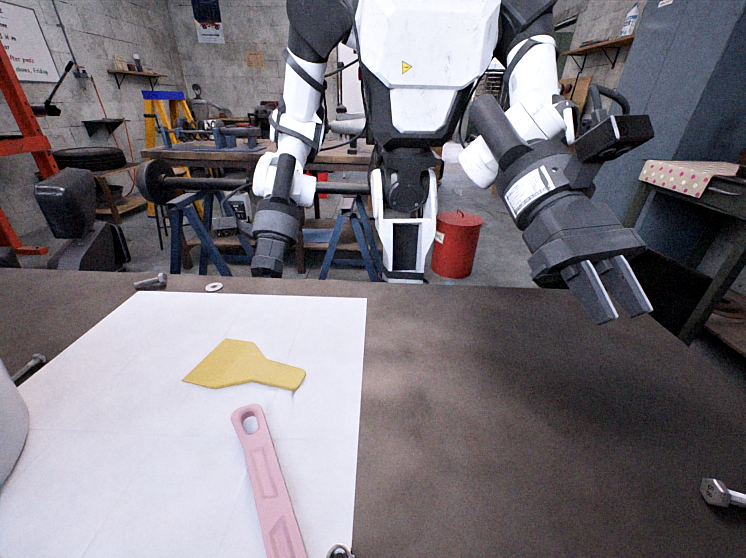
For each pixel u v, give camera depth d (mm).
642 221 2187
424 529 225
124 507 232
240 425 275
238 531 221
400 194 847
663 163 1794
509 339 407
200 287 503
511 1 608
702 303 1573
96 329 407
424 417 304
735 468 267
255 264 553
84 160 3000
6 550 209
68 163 2988
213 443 276
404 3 554
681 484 255
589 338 411
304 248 2358
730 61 1728
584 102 3425
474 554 213
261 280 526
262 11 4786
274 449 255
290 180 597
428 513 233
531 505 239
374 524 227
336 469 259
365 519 229
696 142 1930
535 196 345
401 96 658
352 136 2025
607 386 342
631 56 2336
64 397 315
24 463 258
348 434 286
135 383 332
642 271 1448
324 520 227
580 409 315
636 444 284
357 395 324
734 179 1441
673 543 220
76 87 3420
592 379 350
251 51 5036
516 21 615
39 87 3054
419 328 423
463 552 213
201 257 2099
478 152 421
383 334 410
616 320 447
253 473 239
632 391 336
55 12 3175
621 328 431
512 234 3209
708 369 367
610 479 257
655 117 2110
